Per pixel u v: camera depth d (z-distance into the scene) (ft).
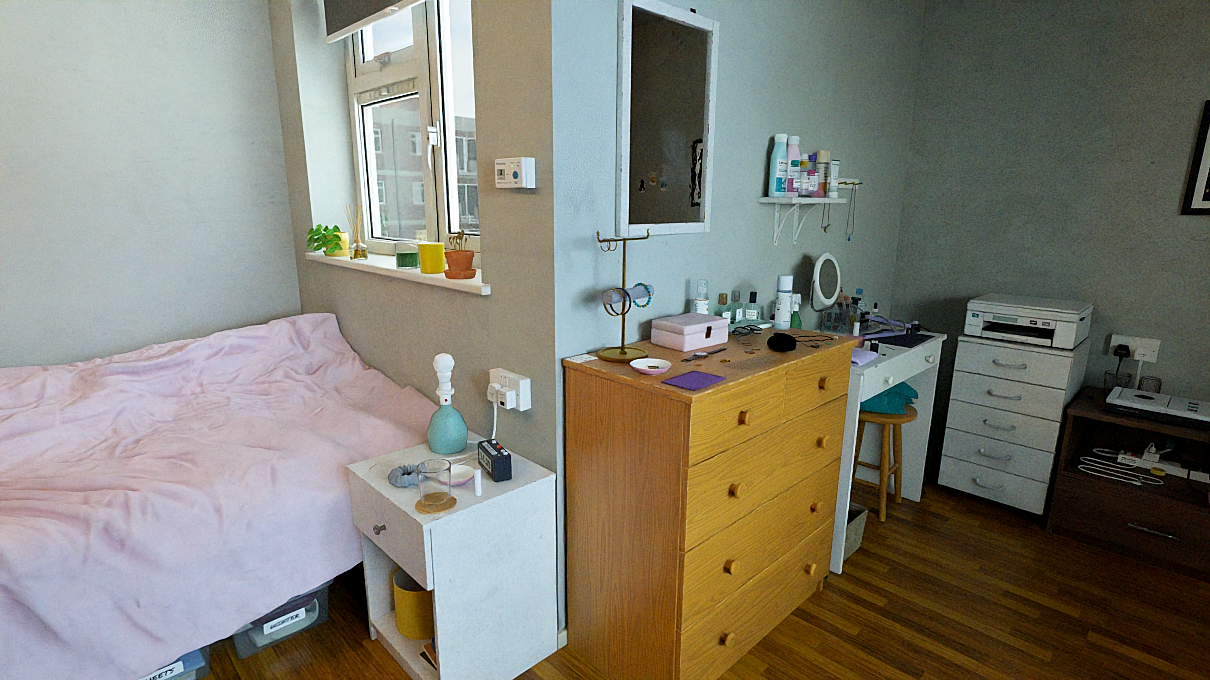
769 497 5.282
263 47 8.603
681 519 4.466
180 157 8.154
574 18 4.674
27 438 5.669
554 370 5.168
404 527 4.711
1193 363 7.605
